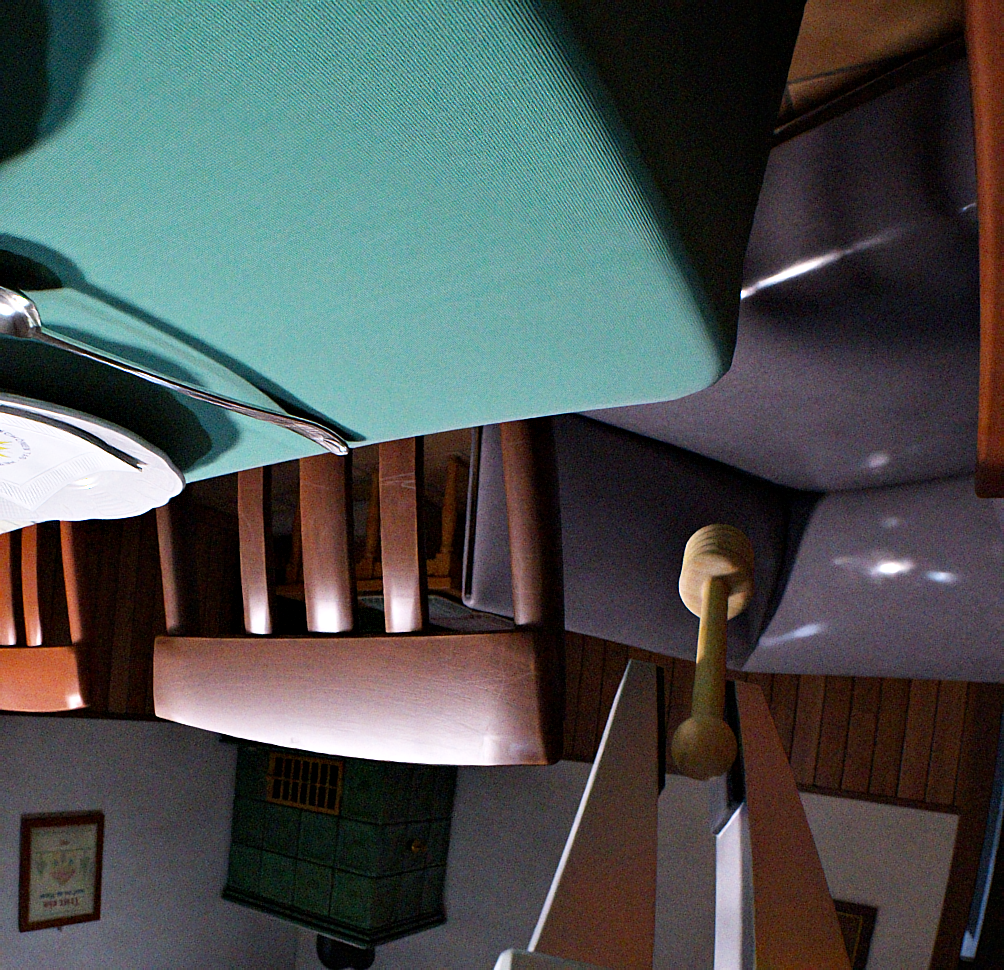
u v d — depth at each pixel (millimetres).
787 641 1052
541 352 220
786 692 2438
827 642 982
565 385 241
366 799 3077
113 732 3060
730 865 130
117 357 234
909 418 603
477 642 432
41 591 949
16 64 113
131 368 239
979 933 3817
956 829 2051
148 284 202
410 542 470
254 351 245
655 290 172
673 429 793
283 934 4069
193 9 101
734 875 127
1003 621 734
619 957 114
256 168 146
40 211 165
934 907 2103
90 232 175
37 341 242
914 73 380
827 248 479
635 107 119
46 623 2746
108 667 2985
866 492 854
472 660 437
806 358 580
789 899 115
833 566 907
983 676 815
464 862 3430
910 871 2160
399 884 3206
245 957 3868
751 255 538
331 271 189
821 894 115
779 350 588
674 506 882
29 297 211
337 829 3180
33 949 2920
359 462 2446
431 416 289
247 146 139
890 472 736
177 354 251
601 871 123
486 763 446
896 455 683
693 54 142
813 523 926
